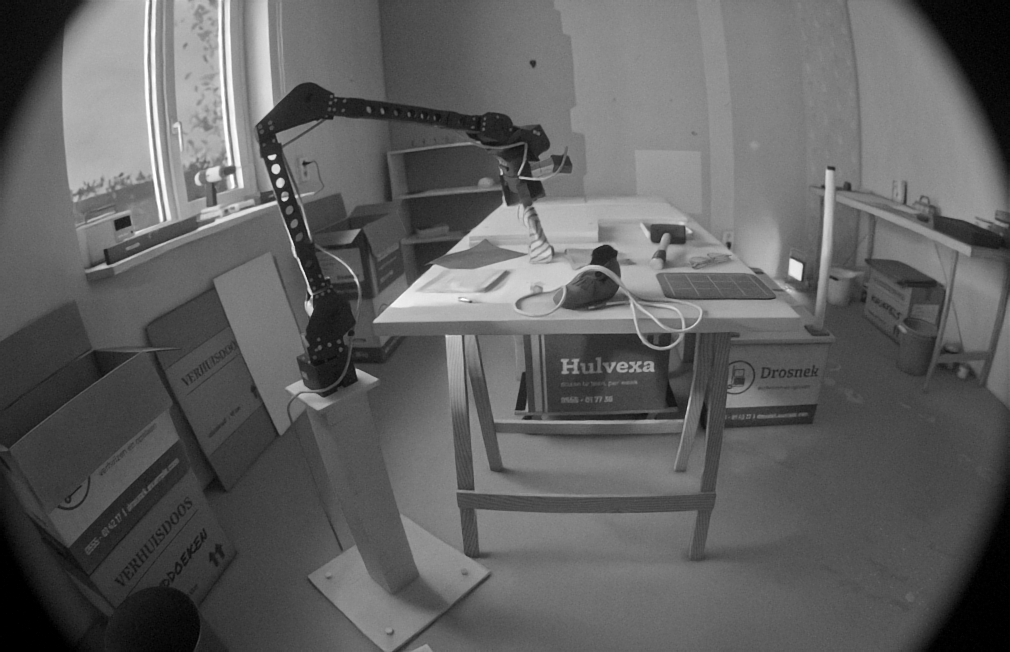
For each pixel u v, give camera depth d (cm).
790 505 121.4
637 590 105.4
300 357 88.4
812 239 303.7
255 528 133.5
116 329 115.0
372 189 306.9
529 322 84.0
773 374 152.6
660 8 259.3
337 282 230.6
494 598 108.6
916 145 192.3
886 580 83.0
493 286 103.2
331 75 239.9
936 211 185.1
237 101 181.9
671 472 147.1
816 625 80.0
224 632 92.9
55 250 88.5
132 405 86.6
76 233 96.1
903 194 215.0
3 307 70.5
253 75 185.4
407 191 344.6
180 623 75.4
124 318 118.5
